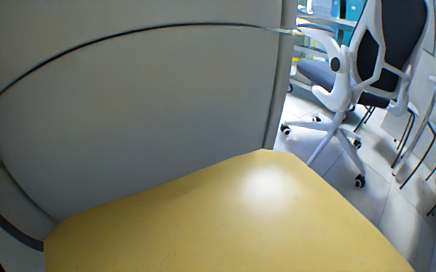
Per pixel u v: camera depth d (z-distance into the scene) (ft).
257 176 0.650
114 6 0.389
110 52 0.487
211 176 0.642
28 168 0.388
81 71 0.447
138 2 0.434
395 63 1.198
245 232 0.465
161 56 0.622
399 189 1.721
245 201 0.560
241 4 0.659
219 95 0.907
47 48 0.294
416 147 2.319
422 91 1.810
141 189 0.935
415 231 0.805
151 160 0.872
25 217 0.322
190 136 0.945
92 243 0.341
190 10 0.566
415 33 0.621
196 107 0.865
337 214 0.477
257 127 1.266
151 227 0.453
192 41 0.658
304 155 2.797
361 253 0.302
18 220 0.240
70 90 0.448
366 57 1.268
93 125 0.584
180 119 0.848
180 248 0.410
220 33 0.704
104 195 0.784
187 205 0.537
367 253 0.289
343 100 1.321
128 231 0.423
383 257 0.239
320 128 2.717
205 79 0.805
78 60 0.416
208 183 0.616
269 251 0.404
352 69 1.295
